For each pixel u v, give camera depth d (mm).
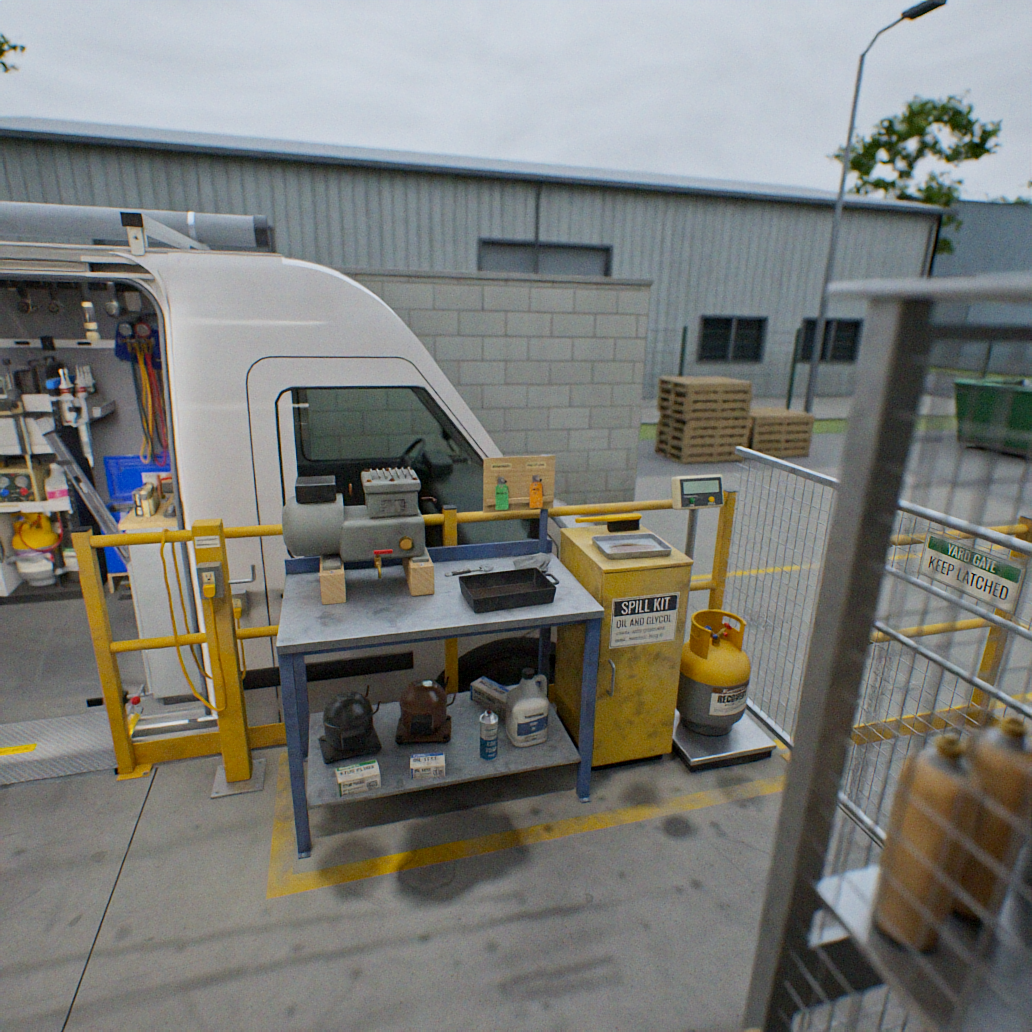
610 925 1963
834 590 676
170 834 2259
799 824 754
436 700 2440
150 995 1733
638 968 1836
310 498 2168
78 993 1734
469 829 2312
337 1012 1703
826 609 689
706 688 2623
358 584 2362
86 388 3834
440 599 2257
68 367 3935
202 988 1754
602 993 1766
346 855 2190
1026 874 779
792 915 793
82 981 1764
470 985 1779
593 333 5668
